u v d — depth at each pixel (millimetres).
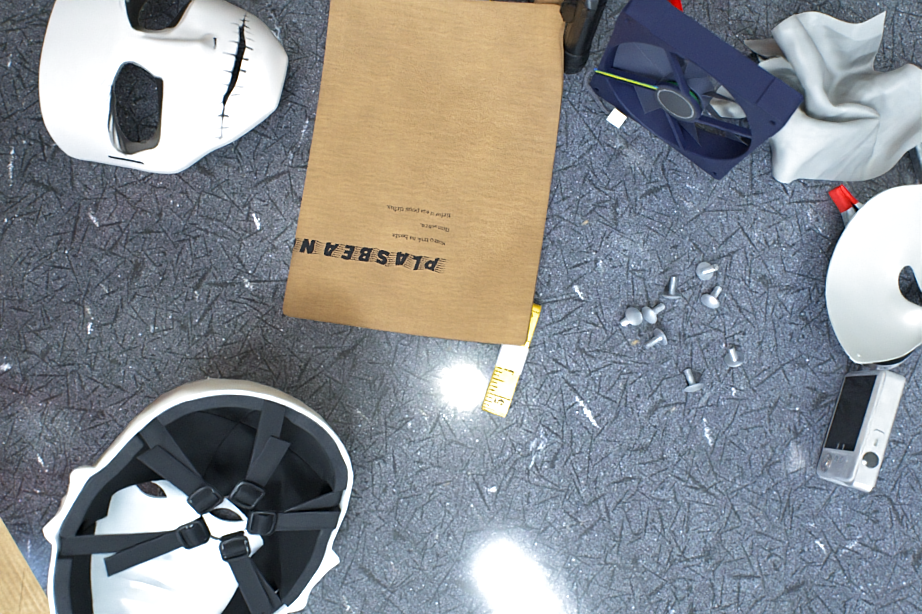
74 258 676
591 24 603
